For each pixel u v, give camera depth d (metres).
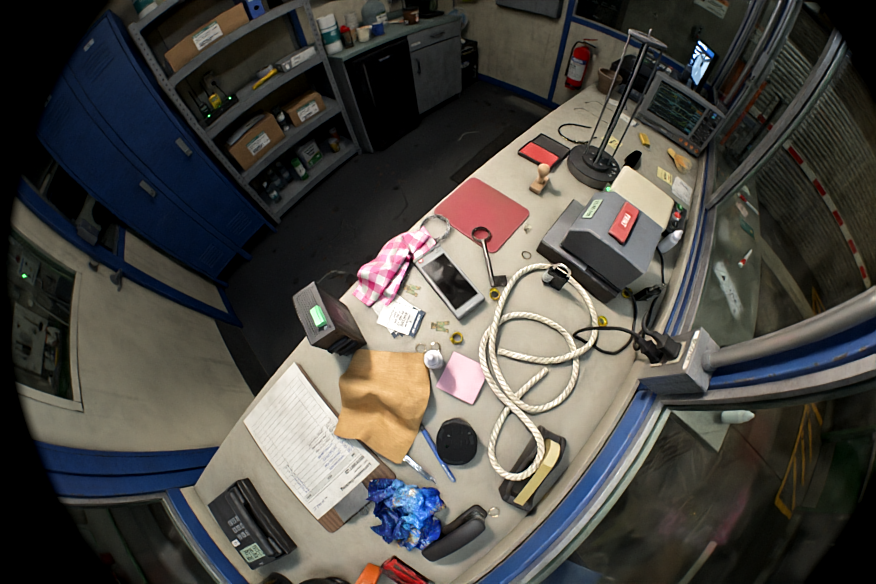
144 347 0.509
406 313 0.522
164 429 0.395
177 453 0.371
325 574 0.302
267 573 0.273
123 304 0.481
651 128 0.791
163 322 0.702
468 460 0.406
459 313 0.503
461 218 0.605
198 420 0.570
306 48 1.017
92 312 0.290
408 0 1.400
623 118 0.800
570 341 0.489
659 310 0.509
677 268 0.533
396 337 0.509
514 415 0.452
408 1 1.409
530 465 0.392
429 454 0.426
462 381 0.468
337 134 1.836
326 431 0.433
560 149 0.702
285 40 1.038
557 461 0.370
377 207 1.735
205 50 0.530
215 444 0.564
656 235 0.419
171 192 0.824
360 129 1.743
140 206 0.673
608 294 0.491
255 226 1.495
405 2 1.402
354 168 1.895
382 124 1.735
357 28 1.244
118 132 0.354
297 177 1.766
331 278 1.543
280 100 1.367
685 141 0.729
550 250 0.528
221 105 0.875
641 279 0.547
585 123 0.768
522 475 0.363
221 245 1.320
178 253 1.039
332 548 0.335
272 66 1.120
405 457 0.415
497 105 2.198
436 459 0.423
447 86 1.991
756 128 1.384
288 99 1.414
